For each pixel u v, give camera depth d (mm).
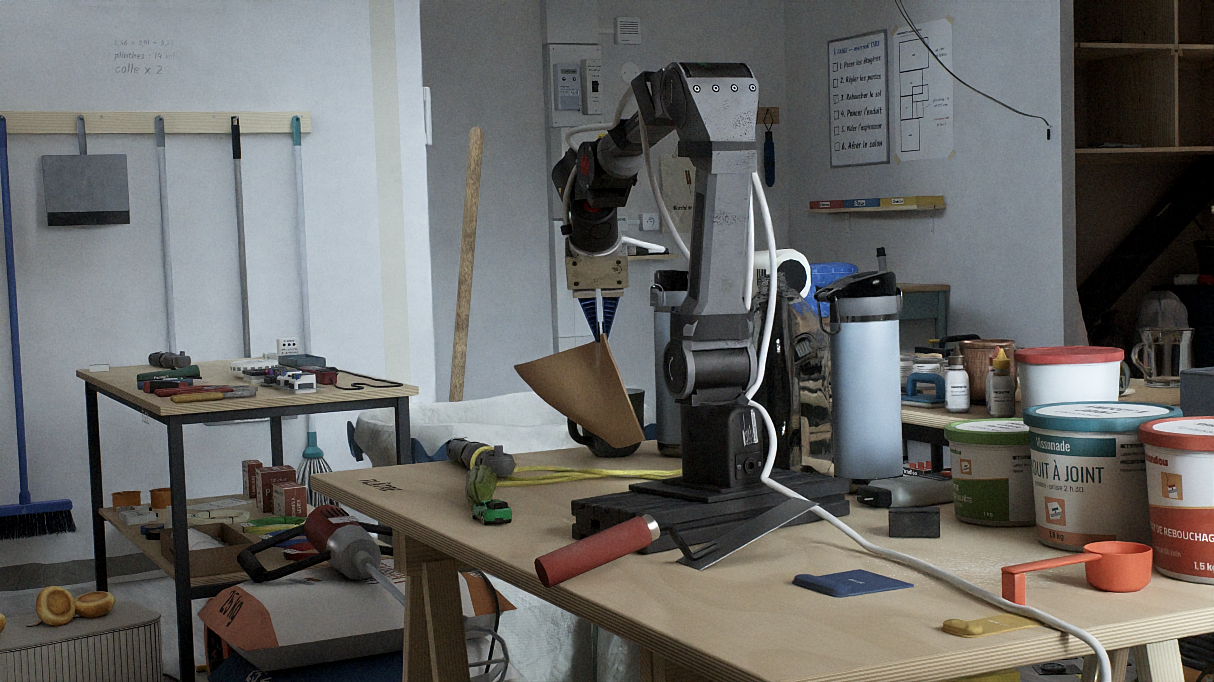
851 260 7472
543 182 7357
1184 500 1417
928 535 1650
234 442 5500
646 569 1550
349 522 3118
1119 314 7160
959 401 2478
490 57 7219
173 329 5321
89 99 5246
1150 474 1456
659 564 1571
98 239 5279
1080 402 1664
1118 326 6985
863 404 1906
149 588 5251
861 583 1451
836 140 7503
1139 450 1536
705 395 1711
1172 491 1426
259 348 5520
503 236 7287
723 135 1653
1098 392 2246
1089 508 1549
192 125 5368
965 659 1235
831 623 1322
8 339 5177
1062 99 6178
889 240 7200
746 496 1688
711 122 1651
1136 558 1387
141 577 5391
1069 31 6175
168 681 4146
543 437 3754
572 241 2022
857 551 1600
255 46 5464
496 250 7276
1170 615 1322
